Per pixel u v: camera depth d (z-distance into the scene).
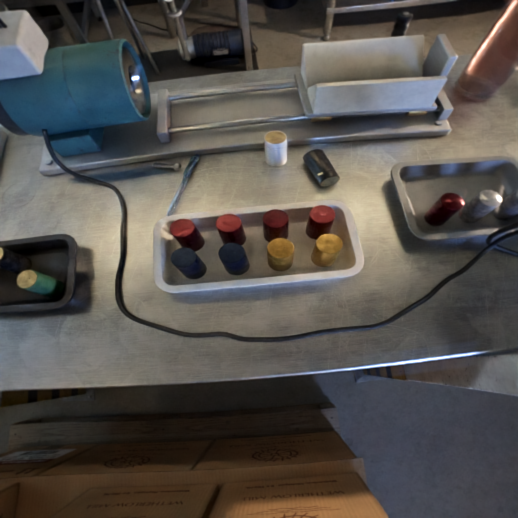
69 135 0.510
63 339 0.459
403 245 0.480
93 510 0.568
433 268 0.465
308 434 0.969
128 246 0.504
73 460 0.822
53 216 0.532
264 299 0.464
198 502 0.578
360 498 0.539
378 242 0.484
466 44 1.717
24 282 0.424
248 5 1.944
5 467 0.793
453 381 0.542
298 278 0.441
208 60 1.665
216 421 1.018
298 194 0.518
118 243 0.507
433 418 1.087
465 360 0.500
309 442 0.873
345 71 0.507
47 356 0.451
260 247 0.486
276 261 0.431
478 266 0.462
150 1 2.001
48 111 0.442
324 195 0.515
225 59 1.660
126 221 0.520
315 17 1.865
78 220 0.526
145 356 0.445
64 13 1.543
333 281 0.467
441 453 1.046
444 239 0.452
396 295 0.455
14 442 1.020
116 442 1.007
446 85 0.588
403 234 0.486
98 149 0.544
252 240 0.491
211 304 0.466
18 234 0.525
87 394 1.176
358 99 0.483
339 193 0.515
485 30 1.748
